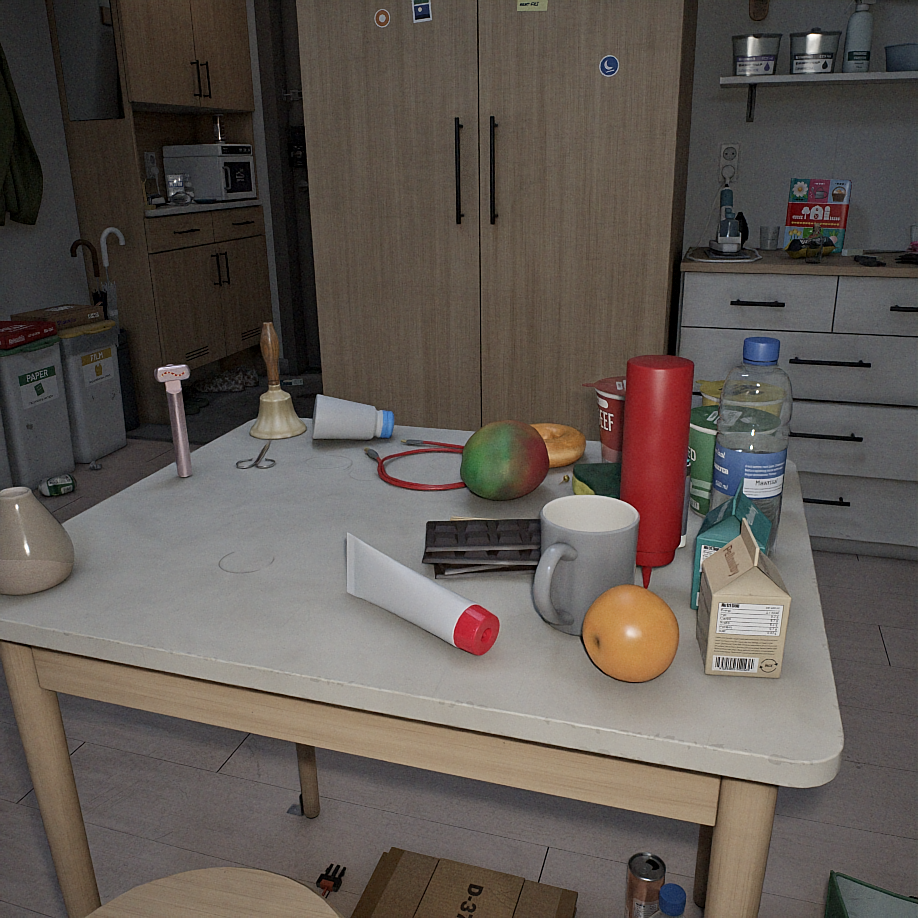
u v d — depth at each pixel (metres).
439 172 2.229
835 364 2.184
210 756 1.637
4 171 3.004
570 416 2.340
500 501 0.959
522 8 2.035
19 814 1.491
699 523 0.892
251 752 1.647
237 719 0.741
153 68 3.415
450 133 2.187
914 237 2.384
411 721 0.682
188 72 3.634
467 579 0.782
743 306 2.248
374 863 1.379
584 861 1.375
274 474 1.055
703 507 0.899
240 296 4.192
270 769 1.600
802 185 2.413
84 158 3.465
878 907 0.965
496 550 0.797
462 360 2.383
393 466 1.075
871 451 2.231
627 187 2.098
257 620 0.718
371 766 1.604
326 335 2.488
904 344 2.157
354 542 0.735
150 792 1.543
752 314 2.248
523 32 2.053
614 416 1.000
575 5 1.998
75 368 3.138
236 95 3.998
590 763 0.642
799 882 1.322
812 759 0.539
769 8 2.377
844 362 2.178
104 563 0.826
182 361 3.786
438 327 2.373
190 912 0.756
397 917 1.243
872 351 2.186
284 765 1.610
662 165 2.057
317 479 1.036
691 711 0.589
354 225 2.349
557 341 2.282
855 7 2.312
